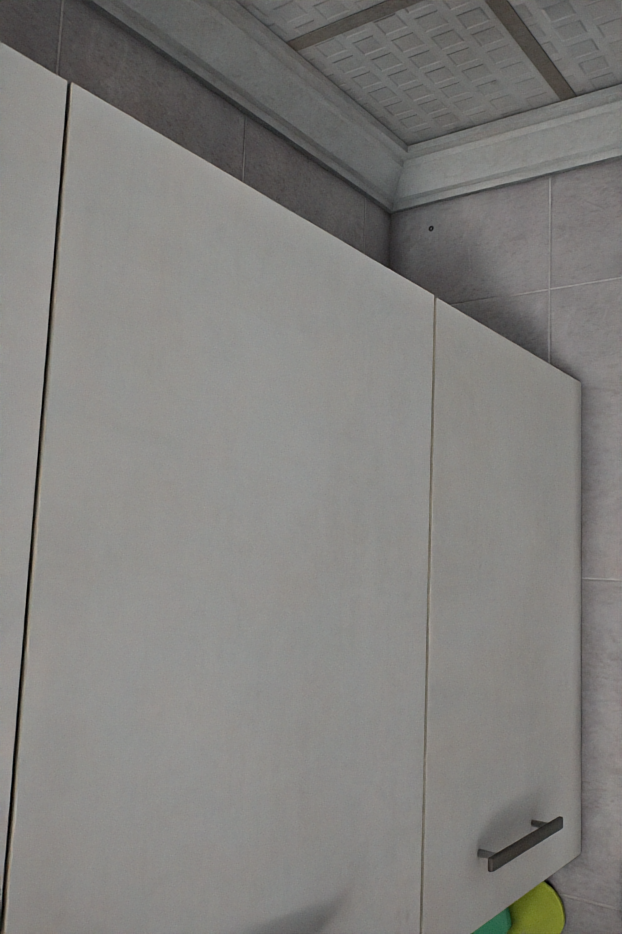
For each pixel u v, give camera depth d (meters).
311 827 0.728
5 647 0.497
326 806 0.747
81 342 0.551
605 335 1.333
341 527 0.784
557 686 1.203
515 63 1.249
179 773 0.606
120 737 0.564
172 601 0.607
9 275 0.510
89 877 0.539
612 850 1.233
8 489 0.503
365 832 0.795
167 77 1.136
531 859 1.103
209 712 0.633
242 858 0.656
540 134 1.384
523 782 1.093
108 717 0.556
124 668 0.569
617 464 1.297
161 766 0.592
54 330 0.535
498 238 1.462
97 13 1.042
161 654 0.597
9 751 0.497
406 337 0.897
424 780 0.890
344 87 1.329
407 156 1.508
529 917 1.233
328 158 1.415
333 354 0.785
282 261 0.728
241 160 1.253
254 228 0.699
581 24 1.155
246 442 0.680
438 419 0.945
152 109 1.111
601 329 1.337
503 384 1.093
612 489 1.297
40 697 0.515
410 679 0.874
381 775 0.822
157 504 0.599
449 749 0.934
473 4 1.123
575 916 1.251
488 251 1.471
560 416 1.257
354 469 0.805
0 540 0.498
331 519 0.771
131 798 0.569
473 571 1.000
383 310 0.861
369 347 0.836
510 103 1.355
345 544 0.788
